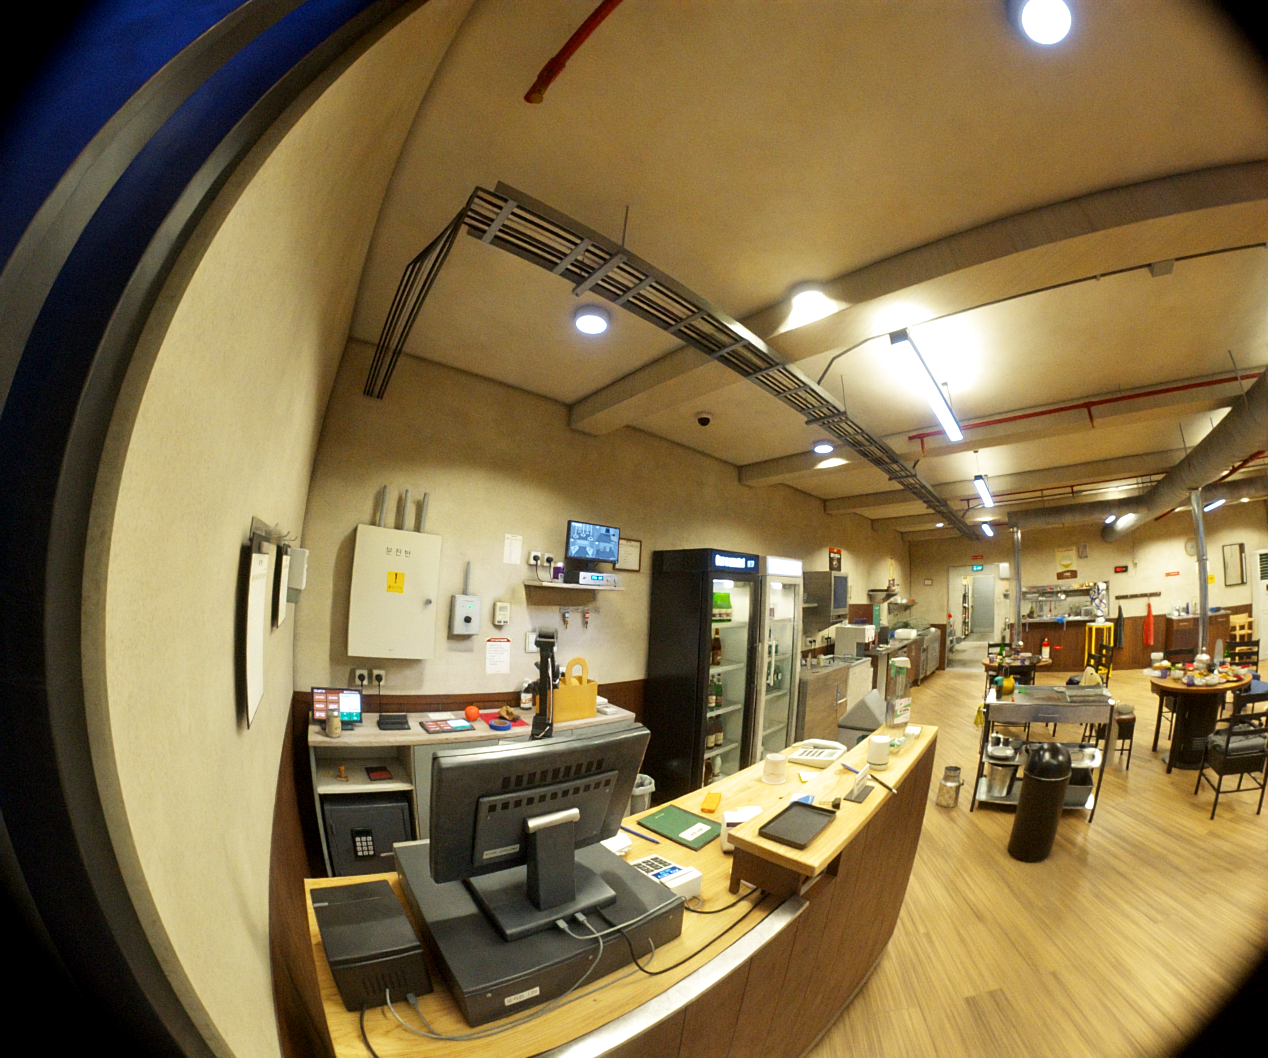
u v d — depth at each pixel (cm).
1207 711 125.4
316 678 159.2
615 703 277.3
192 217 15.2
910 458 293.8
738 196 110.9
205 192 15.2
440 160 93.6
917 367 145.5
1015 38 37.0
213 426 30.4
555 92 76.1
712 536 363.9
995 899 110.4
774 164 96.8
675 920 53.3
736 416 286.3
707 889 68.6
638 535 308.8
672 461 341.2
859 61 59.3
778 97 74.7
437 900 46.6
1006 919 94.2
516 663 234.4
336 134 32.0
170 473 21.7
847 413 210.8
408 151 87.8
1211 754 92.8
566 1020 32.2
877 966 94.1
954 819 196.3
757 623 300.3
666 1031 30.2
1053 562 567.4
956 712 426.8
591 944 42.9
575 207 118.3
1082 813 147.0
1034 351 157.1
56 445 8.6
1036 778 143.1
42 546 7.7
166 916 8.5
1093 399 178.7
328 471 176.6
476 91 72.6
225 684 40.5
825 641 491.6
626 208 117.4
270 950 26.3
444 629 209.1
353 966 26.4
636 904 53.8
